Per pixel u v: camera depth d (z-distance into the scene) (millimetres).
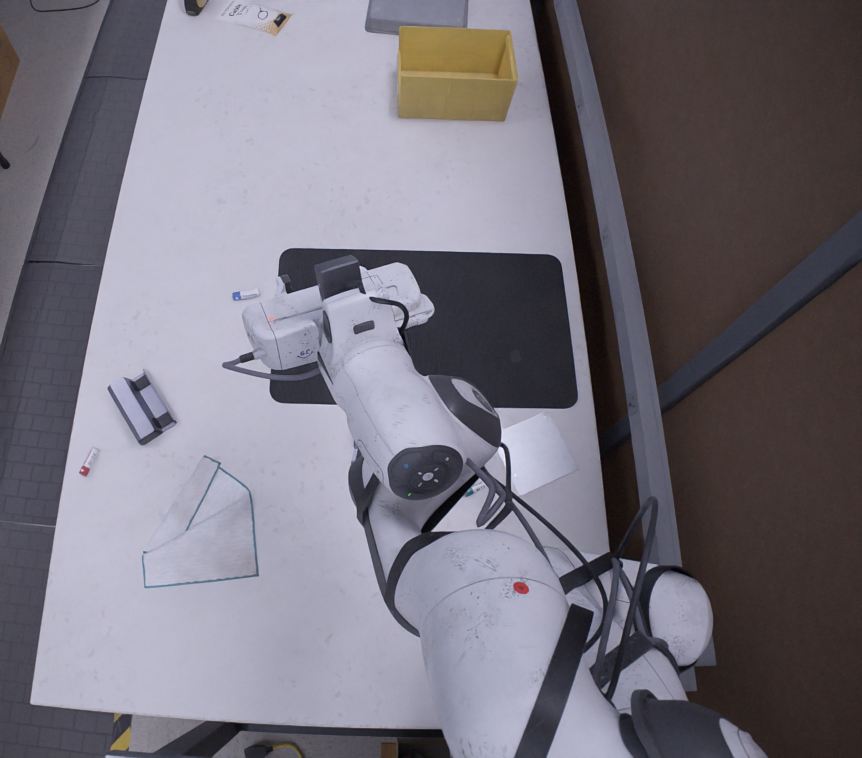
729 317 828
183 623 985
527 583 437
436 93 1326
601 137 1174
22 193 2392
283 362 724
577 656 386
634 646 541
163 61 1486
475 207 1302
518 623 406
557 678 373
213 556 1027
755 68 760
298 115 1407
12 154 2474
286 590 1006
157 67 1478
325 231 1281
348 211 1300
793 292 679
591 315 1358
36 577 1812
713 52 858
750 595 747
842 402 610
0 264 2262
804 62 667
